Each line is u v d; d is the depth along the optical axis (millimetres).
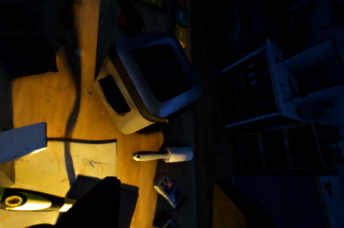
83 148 437
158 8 741
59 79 446
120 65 339
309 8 2154
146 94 348
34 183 365
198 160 1816
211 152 1968
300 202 1419
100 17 566
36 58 414
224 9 2693
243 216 55
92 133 461
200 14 2599
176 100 394
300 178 1449
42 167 380
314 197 1350
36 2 459
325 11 2044
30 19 426
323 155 1527
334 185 1514
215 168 1941
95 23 549
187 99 417
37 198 286
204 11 2695
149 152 509
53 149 399
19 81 395
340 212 1425
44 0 473
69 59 473
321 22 2060
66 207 327
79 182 413
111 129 494
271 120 2344
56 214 374
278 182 1583
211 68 2406
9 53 385
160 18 744
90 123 464
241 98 2240
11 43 392
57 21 480
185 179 607
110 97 376
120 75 355
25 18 418
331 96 1717
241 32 2603
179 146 628
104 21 571
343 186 1629
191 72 453
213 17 2823
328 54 1818
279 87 1703
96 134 466
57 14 485
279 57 1952
